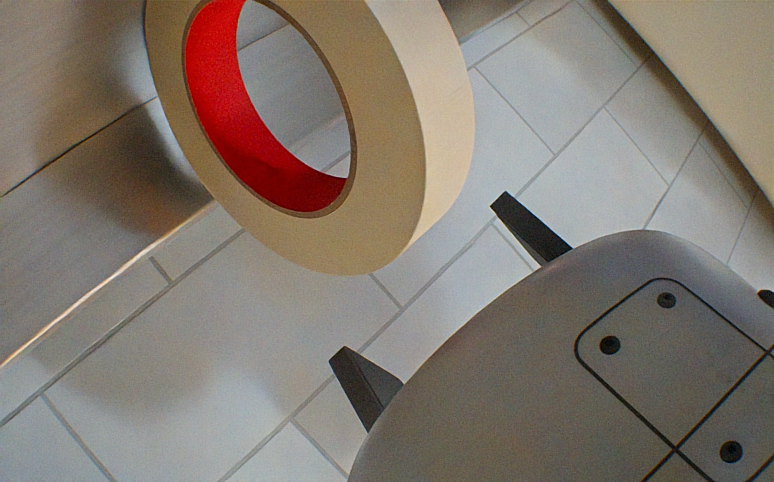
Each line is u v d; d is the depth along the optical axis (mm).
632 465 57
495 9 386
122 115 260
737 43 370
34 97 193
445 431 73
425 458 74
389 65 149
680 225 400
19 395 211
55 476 205
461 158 176
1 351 204
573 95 402
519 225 103
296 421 254
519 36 403
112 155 251
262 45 303
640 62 456
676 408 59
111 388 228
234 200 235
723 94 401
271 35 308
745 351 62
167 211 253
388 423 82
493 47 388
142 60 235
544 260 101
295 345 266
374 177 176
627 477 57
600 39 444
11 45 160
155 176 256
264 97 292
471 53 377
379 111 160
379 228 188
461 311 305
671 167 420
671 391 61
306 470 247
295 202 217
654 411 60
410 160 163
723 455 53
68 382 221
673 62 417
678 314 68
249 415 247
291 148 288
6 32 154
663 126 435
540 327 74
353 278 289
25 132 205
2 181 217
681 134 442
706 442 55
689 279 73
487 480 66
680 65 413
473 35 376
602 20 457
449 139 165
